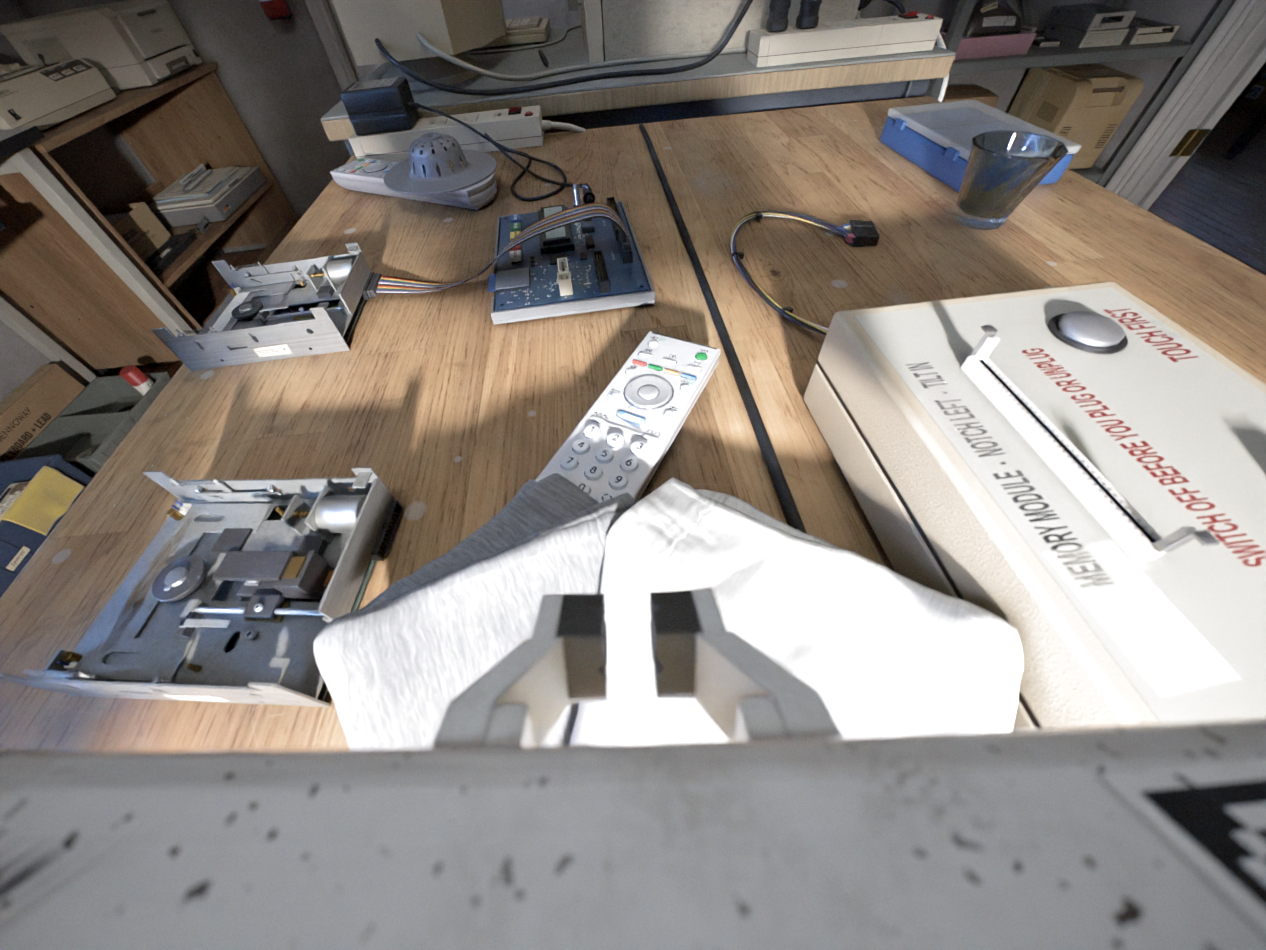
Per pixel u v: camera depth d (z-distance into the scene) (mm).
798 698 71
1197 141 1652
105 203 1789
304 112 1851
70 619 224
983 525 151
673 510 203
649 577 172
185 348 333
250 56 1703
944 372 194
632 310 354
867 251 385
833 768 53
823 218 427
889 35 621
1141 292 326
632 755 56
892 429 192
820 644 165
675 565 179
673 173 520
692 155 551
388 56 605
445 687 156
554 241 389
